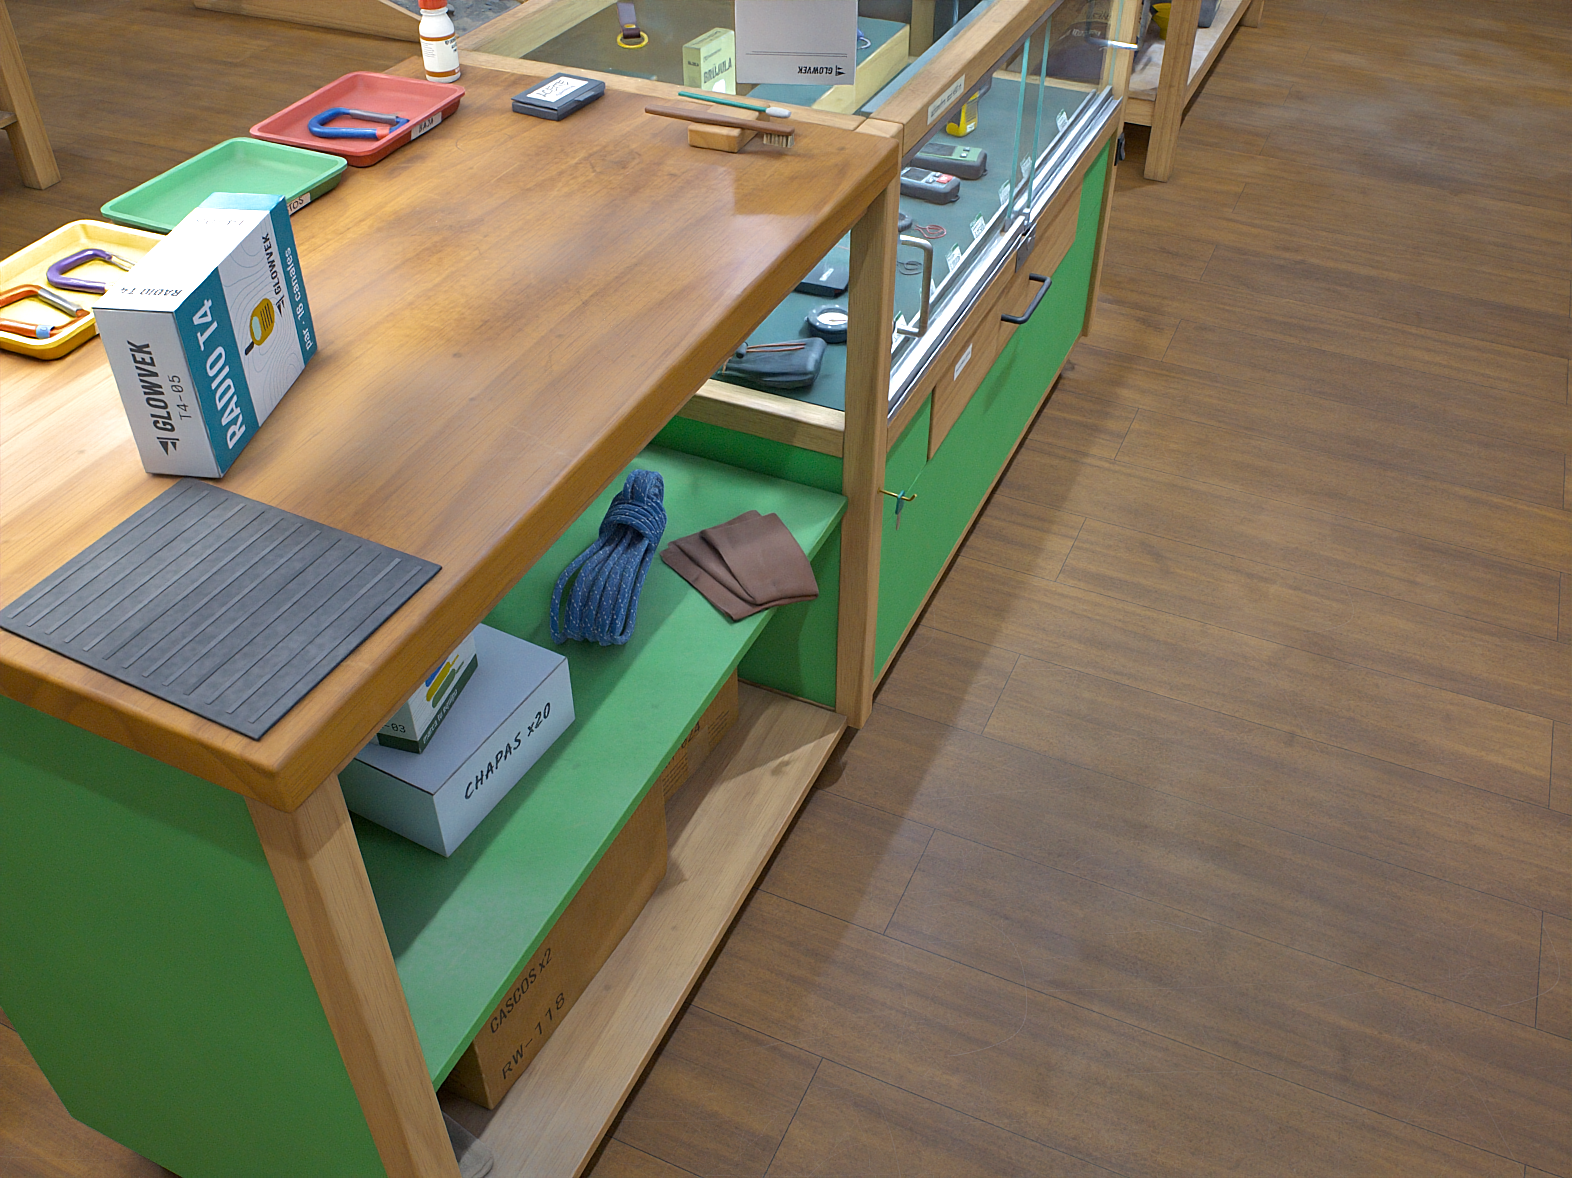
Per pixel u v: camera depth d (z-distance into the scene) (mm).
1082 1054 1639
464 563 873
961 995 1701
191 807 887
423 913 1219
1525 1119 1569
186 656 803
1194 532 2402
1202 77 3653
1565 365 2835
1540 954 1741
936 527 2058
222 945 1001
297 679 789
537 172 1319
